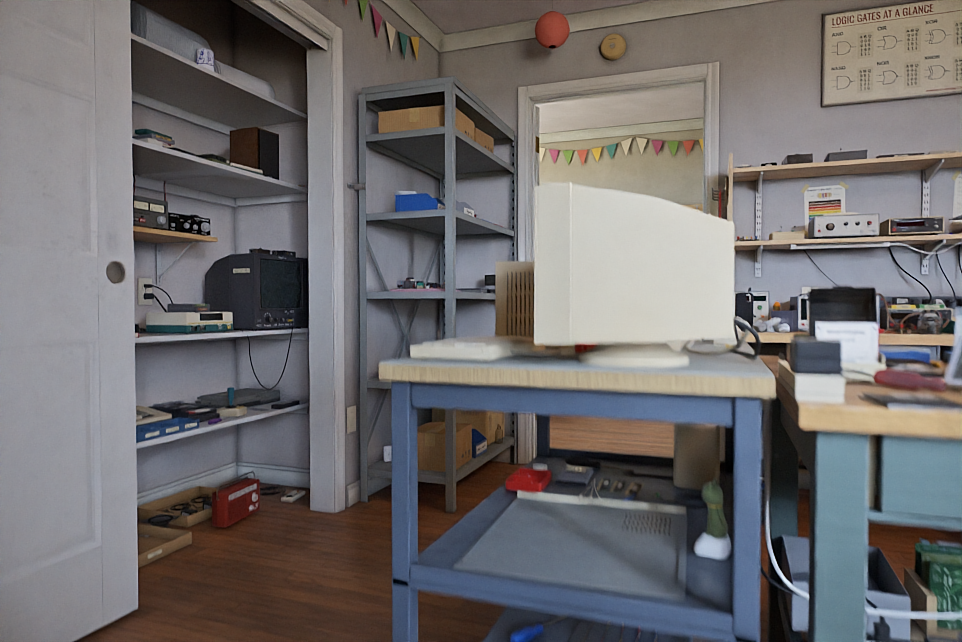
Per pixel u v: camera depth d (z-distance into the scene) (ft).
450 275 8.867
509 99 11.721
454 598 6.328
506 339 3.749
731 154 9.073
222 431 10.392
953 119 9.350
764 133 10.238
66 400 5.350
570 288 2.917
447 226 8.867
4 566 4.898
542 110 16.587
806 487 10.097
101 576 5.659
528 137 11.594
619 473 5.313
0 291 4.844
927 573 4.272
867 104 9.728
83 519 5.502
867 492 2.677
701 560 3.496
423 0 10.613
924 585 4.226
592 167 18.485
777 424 4.972
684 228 2.848
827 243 9.176
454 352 3.266
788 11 10.079
